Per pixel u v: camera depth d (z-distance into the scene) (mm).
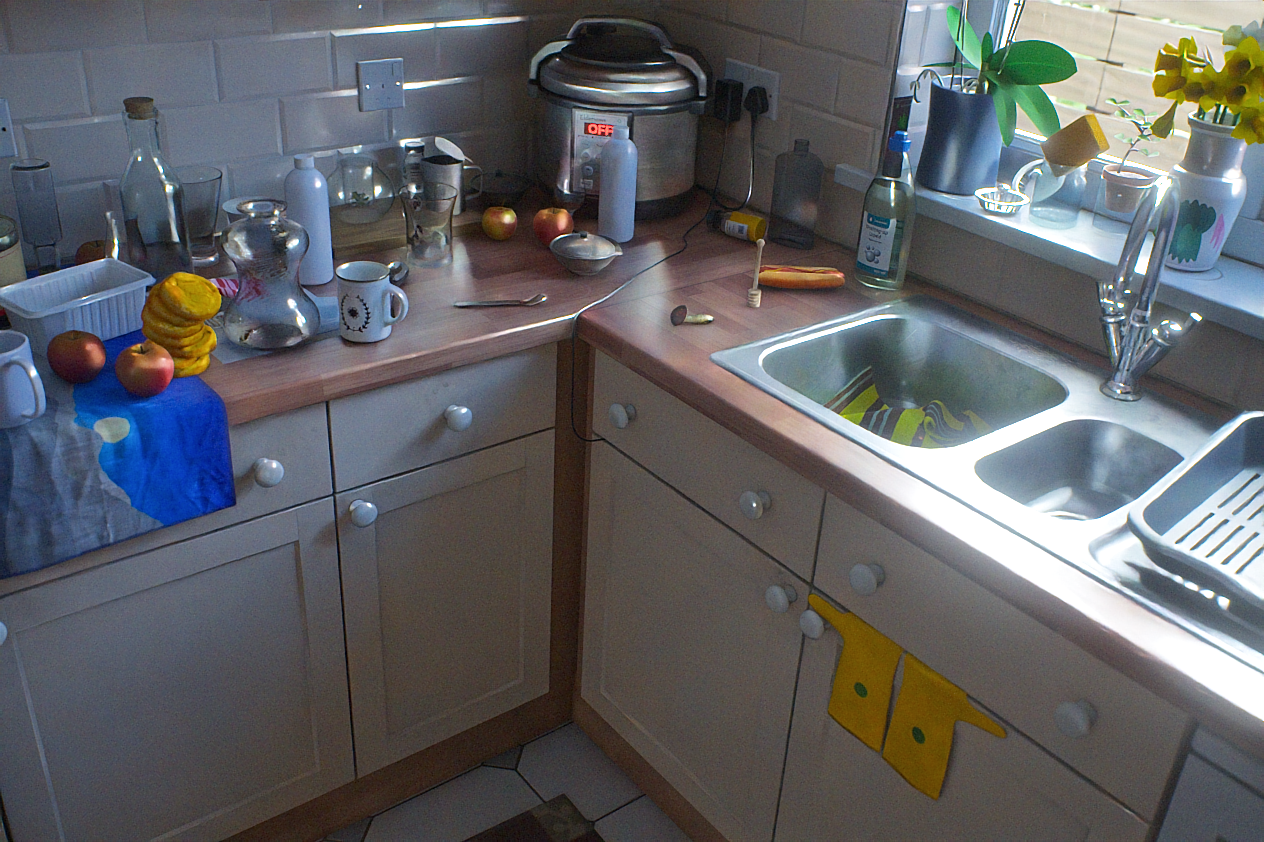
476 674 2064
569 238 1974
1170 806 1225
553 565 2092
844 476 1451
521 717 2254
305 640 1800
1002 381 1792
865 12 1992
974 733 1413
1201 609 1252
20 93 1779
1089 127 1762
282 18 1970
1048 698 1310
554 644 2180
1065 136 1795
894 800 1568
